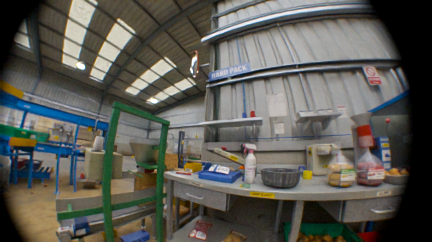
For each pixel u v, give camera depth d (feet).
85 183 5.596
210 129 4.440
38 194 2.248
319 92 3.015
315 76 3.138
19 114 8.024
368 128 1.293
